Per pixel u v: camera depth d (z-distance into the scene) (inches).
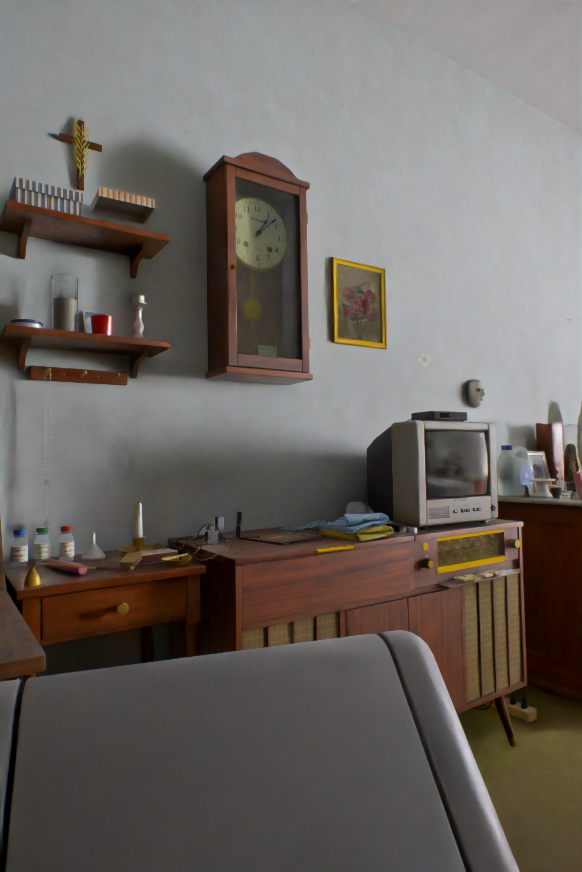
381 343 85.26
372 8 87.20
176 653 62.23
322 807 13.38
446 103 97.42
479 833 13.77
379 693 15.69
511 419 103.55
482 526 70.41
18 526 56.55
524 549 92.07
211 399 69.32
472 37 93.59
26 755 12.74
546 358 110.93
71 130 61.37
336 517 79.44
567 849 54.23
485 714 82.76
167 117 67.83
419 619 63.44
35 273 58.59
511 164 107.42
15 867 11.36
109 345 57.86
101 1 63.94
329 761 14.14
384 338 85.61
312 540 60.86
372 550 60.04
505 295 104.34
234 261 65.48
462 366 96.45
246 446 71.79
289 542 59.23
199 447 68.11
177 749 13.54
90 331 60.68
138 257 62.37
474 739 75.53
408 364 89.06
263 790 13.35
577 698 83.47
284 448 75.05
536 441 105.70
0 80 57.60
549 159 115.00
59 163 60.49
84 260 61.48
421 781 14.31
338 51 83.89
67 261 60.46
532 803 61.47
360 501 75.69
